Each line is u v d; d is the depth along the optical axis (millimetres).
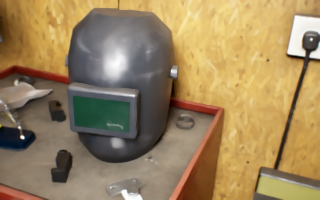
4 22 1137
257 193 734
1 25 1146
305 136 922
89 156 744
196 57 946
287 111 914
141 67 628
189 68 966
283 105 911
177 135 836
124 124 628
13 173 683
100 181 674
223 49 911
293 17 822
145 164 728
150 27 655
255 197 723
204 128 871
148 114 677
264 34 860
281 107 915
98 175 690
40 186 653
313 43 760
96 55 619
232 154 1022
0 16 1133
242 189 1055
